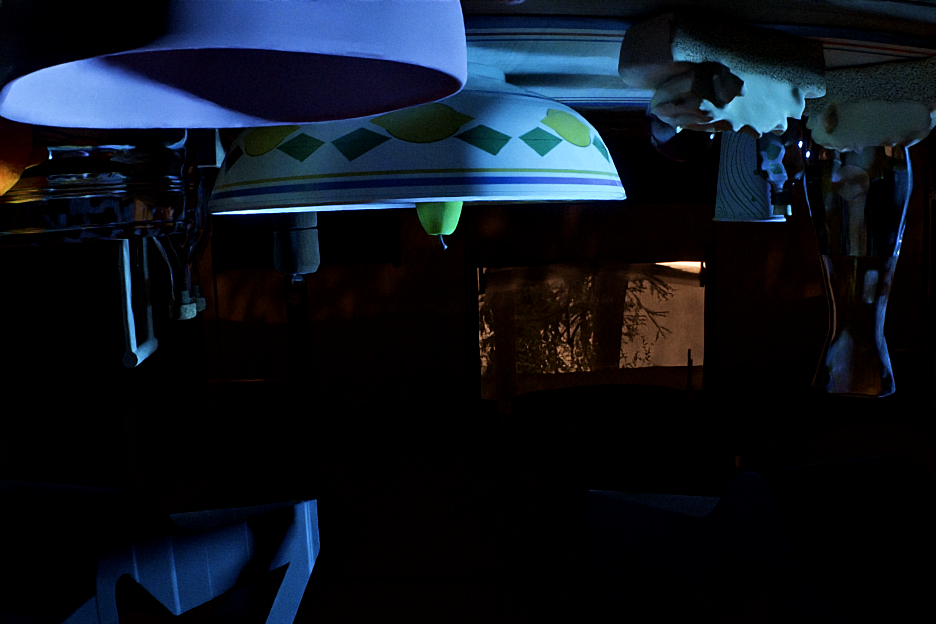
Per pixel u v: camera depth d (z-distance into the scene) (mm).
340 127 399
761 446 3966
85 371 2403
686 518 93
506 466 3858
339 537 3391
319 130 403
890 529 68
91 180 443
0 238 426
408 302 3818
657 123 553
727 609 3015
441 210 552
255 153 422
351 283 3785
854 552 67
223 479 3721
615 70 503
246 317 3769
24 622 57
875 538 68
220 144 697
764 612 2989
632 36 362
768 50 371
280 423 3855
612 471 3824
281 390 3830
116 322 2651
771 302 3964
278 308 3775
